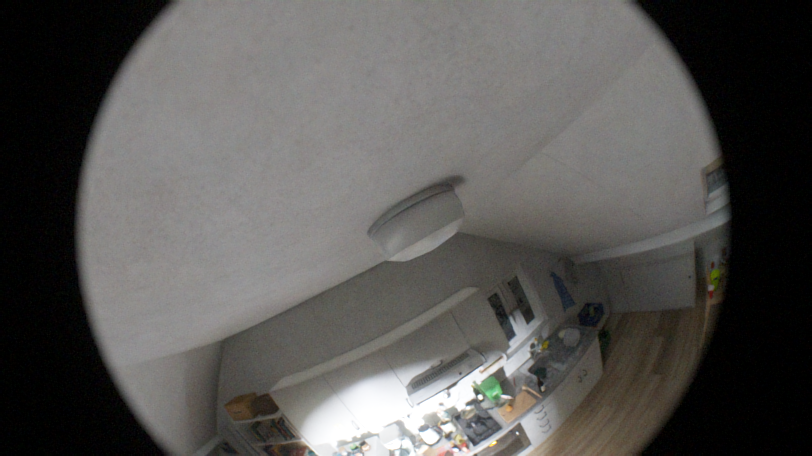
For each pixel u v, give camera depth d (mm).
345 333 1556
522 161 661
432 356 1295
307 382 1119
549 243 1718
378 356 1253
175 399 437
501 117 236
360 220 363
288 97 84
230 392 1146
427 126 186
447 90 143
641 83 164
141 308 105
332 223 302
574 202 907
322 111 108
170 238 96
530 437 907
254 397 1153
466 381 1543
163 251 97
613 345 1395
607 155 498
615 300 1840
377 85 109
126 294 66
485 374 1577
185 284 166
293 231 248
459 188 546
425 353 1296
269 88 71
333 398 1112
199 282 191
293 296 877
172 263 118
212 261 175
